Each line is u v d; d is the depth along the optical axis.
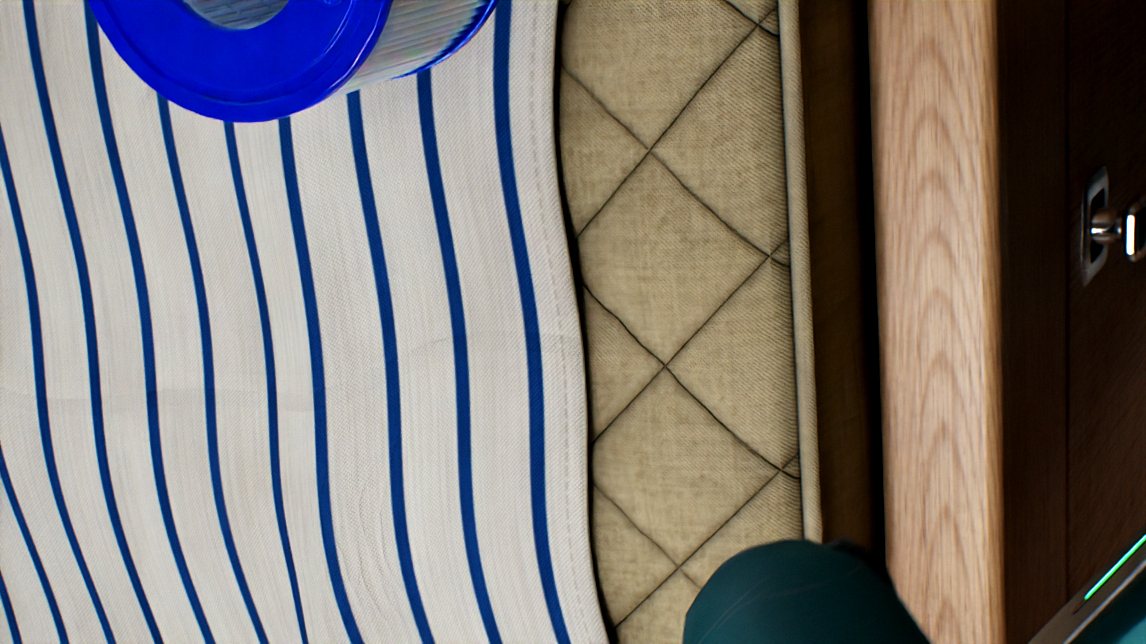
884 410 0.599
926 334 0.582
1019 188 0.595
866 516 0.611
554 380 0.581
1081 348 0.693
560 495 0.594
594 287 0.571
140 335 0.674
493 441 0.602
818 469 0.565
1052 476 0.665
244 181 0.624
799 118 0.532
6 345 0.715
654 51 0.535
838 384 0.581
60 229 0.678
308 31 0.484
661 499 0.581
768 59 0.527
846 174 0.572
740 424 0.562
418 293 0.600
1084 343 0.697
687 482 0.574
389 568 0.642
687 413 0.568
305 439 0.636
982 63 0.547
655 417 0.573
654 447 0.576
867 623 0.139
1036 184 0.615
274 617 0.681
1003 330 0.575
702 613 0.145
